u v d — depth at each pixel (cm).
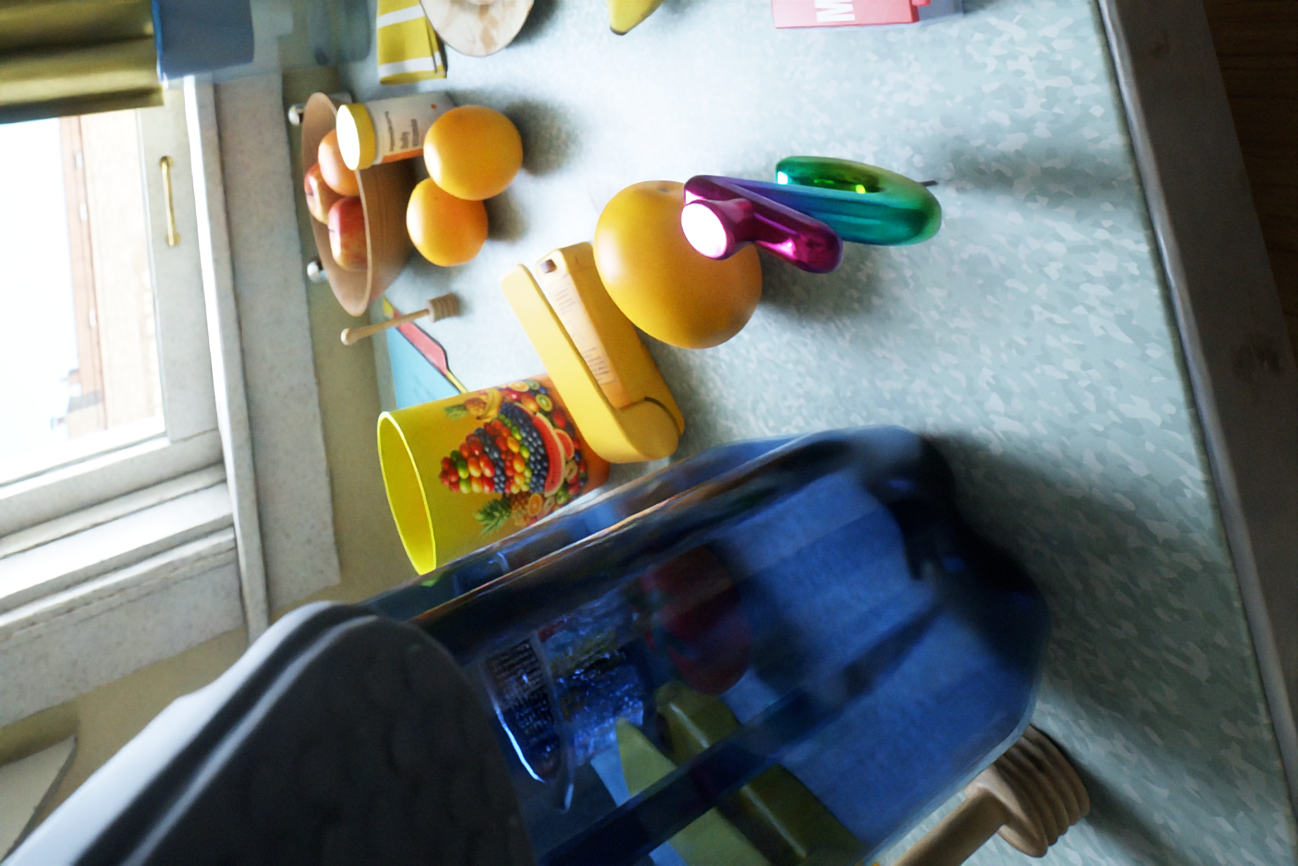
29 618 65.2
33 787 61.4
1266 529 14.7
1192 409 14.9
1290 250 29.4
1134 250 15.5
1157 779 16.0
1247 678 14.4
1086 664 17.1
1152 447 15.5
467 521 32.0
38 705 64.5
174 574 69.7
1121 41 15.5
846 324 22.4
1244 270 15.8
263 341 76.4
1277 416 15.4
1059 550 17.4
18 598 66.8
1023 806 16.8
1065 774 17.4
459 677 5.5
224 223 73.8
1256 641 14.4
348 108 48.3
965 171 18.6
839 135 22.0
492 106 44.6
